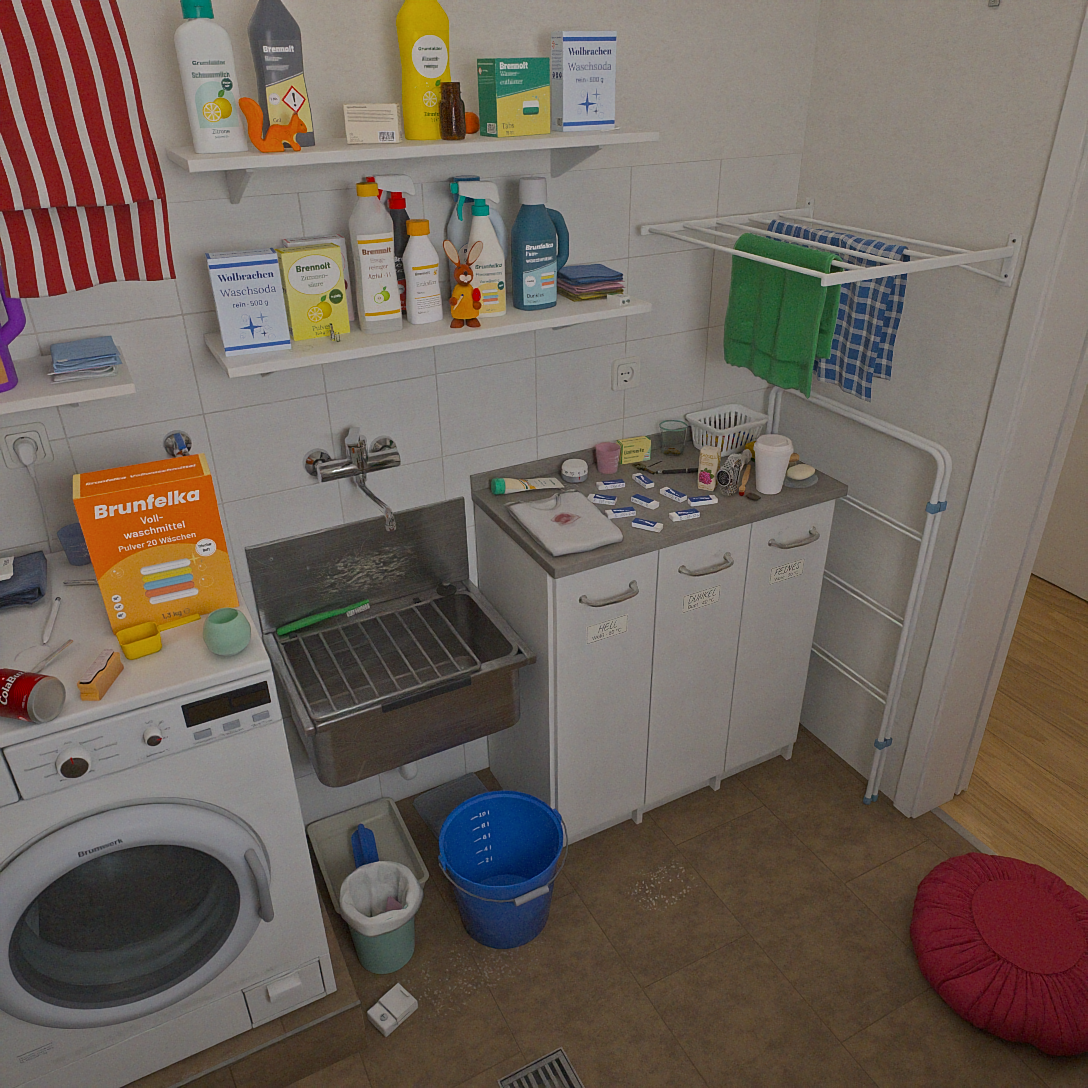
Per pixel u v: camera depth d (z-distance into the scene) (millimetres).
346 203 1738
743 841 2339
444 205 1830
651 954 2052
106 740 1321
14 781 1334
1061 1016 1788
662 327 2216
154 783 1395
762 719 2426
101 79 1078
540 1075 1814
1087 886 2200
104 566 1400
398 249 1755
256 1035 1740
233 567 1954
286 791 1523
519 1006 1945
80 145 1090
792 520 2133
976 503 1967
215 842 1441
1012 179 1731
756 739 2453
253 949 1644
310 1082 1807
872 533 2285
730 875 2244
